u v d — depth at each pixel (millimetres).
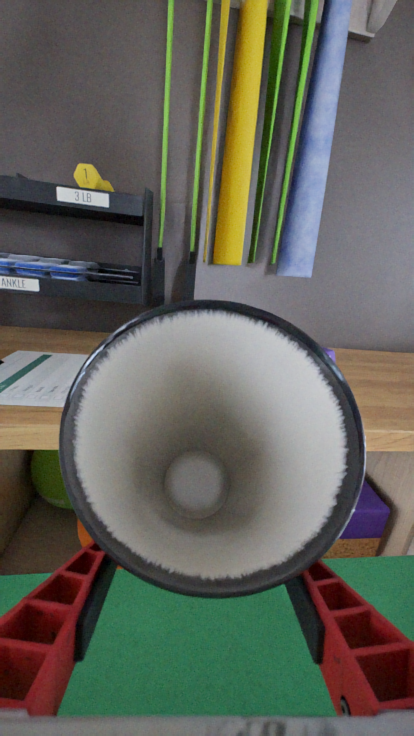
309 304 838
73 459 78
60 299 743
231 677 265
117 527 75
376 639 66
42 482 639
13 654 54
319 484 91
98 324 776
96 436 93
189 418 169
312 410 107
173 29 606
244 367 128
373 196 766
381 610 332
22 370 471
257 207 669
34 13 571
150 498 139
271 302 821
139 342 106
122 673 260
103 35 594
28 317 746
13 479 634
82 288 530
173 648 280
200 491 198
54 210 606
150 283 760
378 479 638
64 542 645
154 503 141
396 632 63
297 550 73
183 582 65
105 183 587
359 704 52
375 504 563
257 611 318
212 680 262
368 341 903
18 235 685
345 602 74
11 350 556
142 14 592
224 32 519
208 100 652
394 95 699
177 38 611
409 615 331
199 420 173
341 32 543
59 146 642
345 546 577
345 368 684
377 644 66
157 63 620
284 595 336
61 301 745
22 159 641
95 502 76
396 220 795
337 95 570
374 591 352
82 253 716
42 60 594
